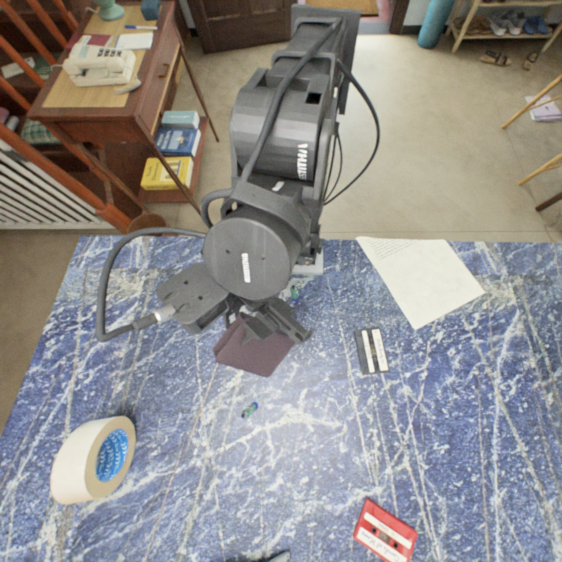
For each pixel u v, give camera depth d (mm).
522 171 1686
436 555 425
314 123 159
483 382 523
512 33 2047
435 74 2067
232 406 511
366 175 1687
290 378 529
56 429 499
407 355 544
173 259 634
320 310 582
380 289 599
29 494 461
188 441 489
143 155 1606
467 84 2017
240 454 481
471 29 2057
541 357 540
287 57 213
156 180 1380
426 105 1932
